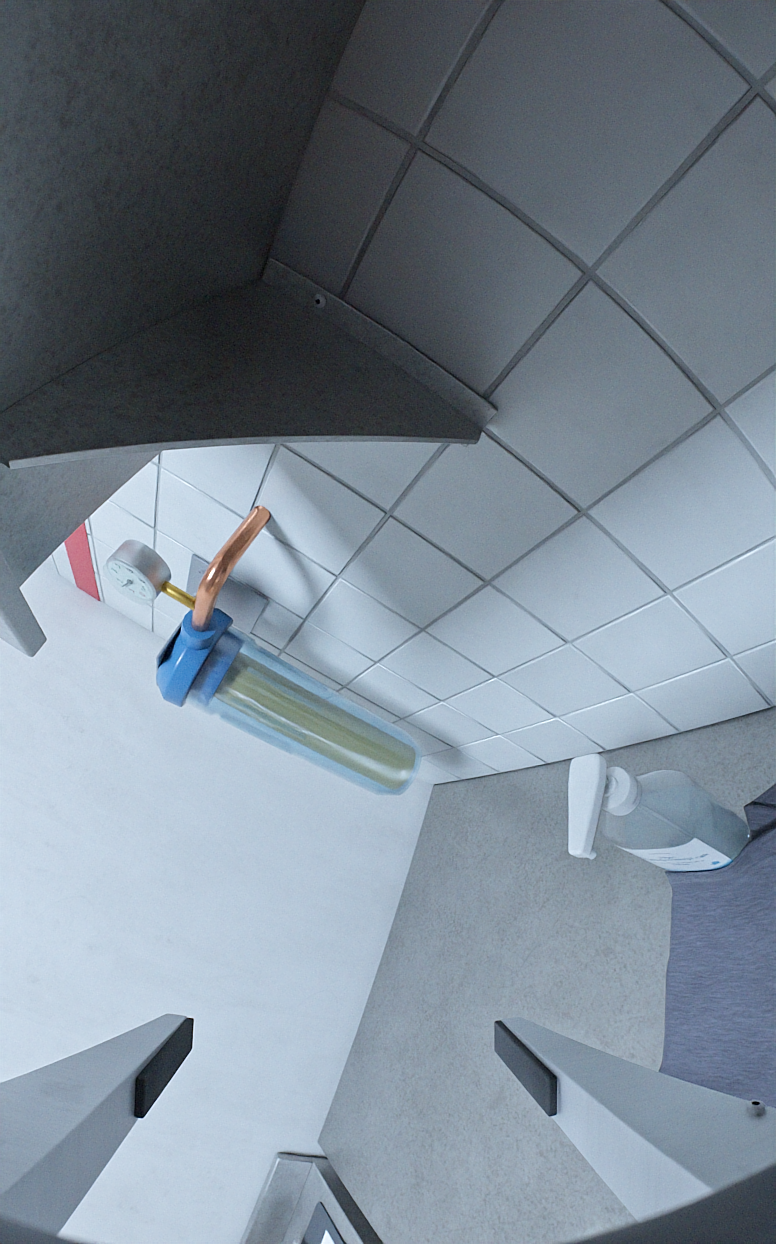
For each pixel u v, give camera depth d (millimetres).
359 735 471
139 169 87
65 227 81
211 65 74
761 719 326
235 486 344
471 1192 260
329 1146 425
